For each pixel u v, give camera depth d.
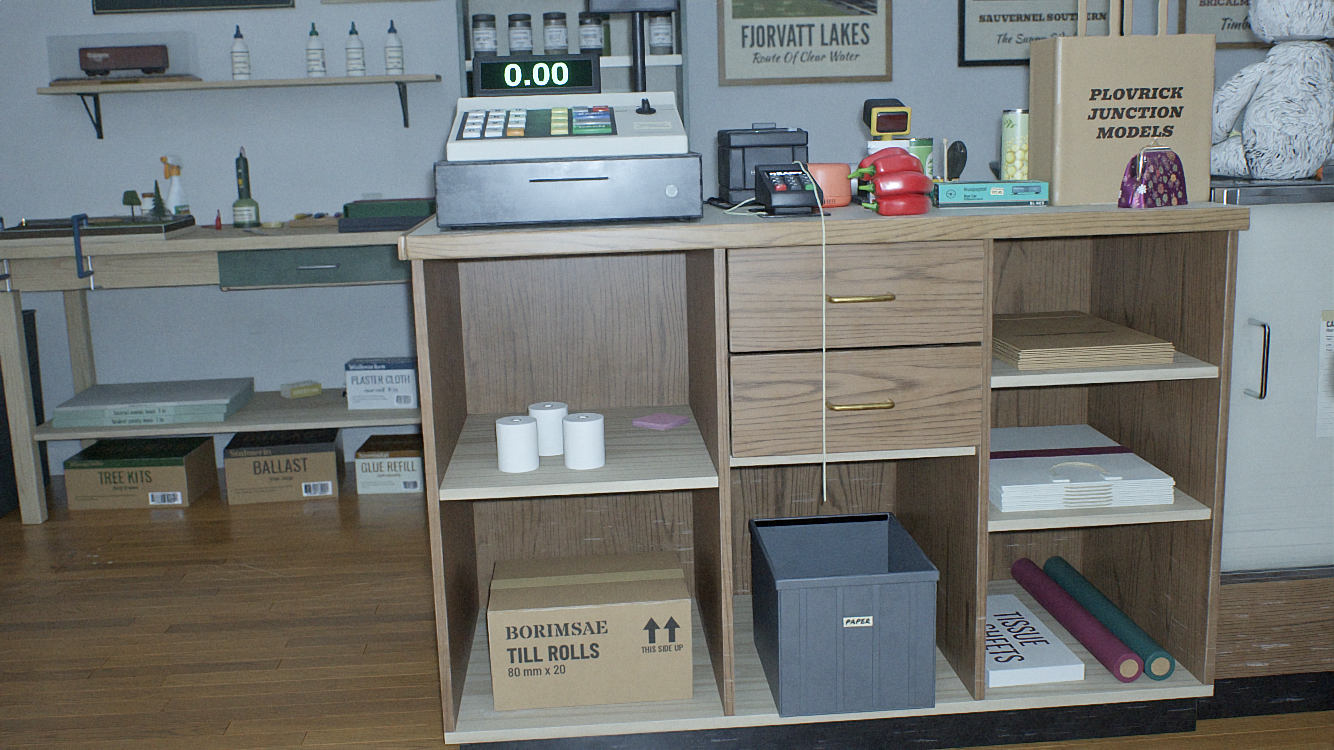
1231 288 2.038
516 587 2.234
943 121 4.197
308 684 2.548
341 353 4.204
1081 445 2.373
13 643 2.792
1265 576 2.202
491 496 2.029
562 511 2.601
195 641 2.780
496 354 2.532
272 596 3.040
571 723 2.110
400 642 2.746
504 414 2.535
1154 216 1.975
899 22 4.128
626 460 2.162
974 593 2.119
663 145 1.982
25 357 3.606
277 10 3.989
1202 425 2.137
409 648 2.712
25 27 3.946
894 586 2.078
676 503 2.615
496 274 2.503
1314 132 2.126
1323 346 2.154
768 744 2.185
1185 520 2.119
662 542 2.628
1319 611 2.224
